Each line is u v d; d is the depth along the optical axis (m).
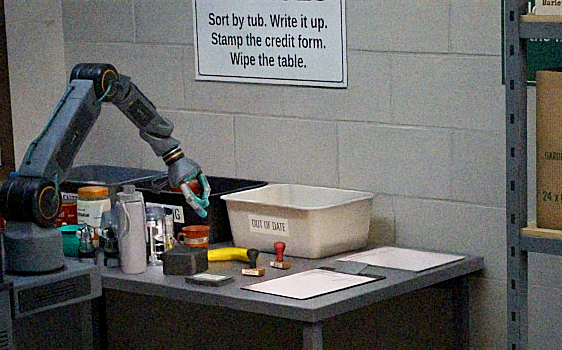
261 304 4.176
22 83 5.450
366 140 4.843
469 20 4.544
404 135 4.753
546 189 3.797
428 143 4.706
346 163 4.905
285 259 4.659
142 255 4.521
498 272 4.637
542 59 4.418
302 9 4.896
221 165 5.220
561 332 4.543
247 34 5.047
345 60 4.830
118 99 4.395
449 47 4.602
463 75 4.590
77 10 5.497
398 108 4.749
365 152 4.853
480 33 4.530
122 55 5.405
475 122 4.593
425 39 4.647
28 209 4.079
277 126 5.046
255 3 5.004
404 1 4.668
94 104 4.283
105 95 4.299
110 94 4.324
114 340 5.681
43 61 5.509
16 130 5.453
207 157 5.252
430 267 4.475
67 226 4.834
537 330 4.591
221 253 4.649
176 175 4.576
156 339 5.550
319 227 4.613
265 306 4.169
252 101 5.090
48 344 5.666
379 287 4.281
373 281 4.345
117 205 4.489
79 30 5.509
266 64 5.021
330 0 4.825
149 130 4.555
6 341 3.971
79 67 4.320
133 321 5.604
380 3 4.721
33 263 4.105
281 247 4.519
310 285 4.308
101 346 5.603
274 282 4.354
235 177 5.192
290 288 4.280
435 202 4.729
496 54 4.510
